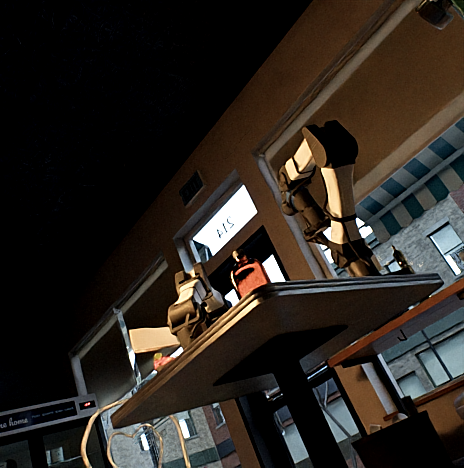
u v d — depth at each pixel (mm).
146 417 1409
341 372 3396
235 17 3569
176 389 1279
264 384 1669
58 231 4881
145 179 4709
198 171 4480
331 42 3561
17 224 4563
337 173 1264
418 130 3165
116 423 1336
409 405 2444
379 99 3369
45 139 3844
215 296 1695
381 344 2904
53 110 3646
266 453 3922
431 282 1346
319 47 3633
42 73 3359
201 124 4358
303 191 1489
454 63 3031
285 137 3941
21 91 3421
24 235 4738
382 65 3367
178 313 1262
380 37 3392
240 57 3889
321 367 3705
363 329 1524
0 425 4782
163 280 5010
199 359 1132
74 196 4533
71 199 4550
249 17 3604
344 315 1294
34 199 4369
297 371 1334
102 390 5736
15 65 3243
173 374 1156
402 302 1412
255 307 977
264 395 4115
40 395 5968
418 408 3018
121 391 5458
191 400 1451
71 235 5022
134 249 5245
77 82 3521
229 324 1019
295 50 3790
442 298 2481
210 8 3430
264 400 4091
